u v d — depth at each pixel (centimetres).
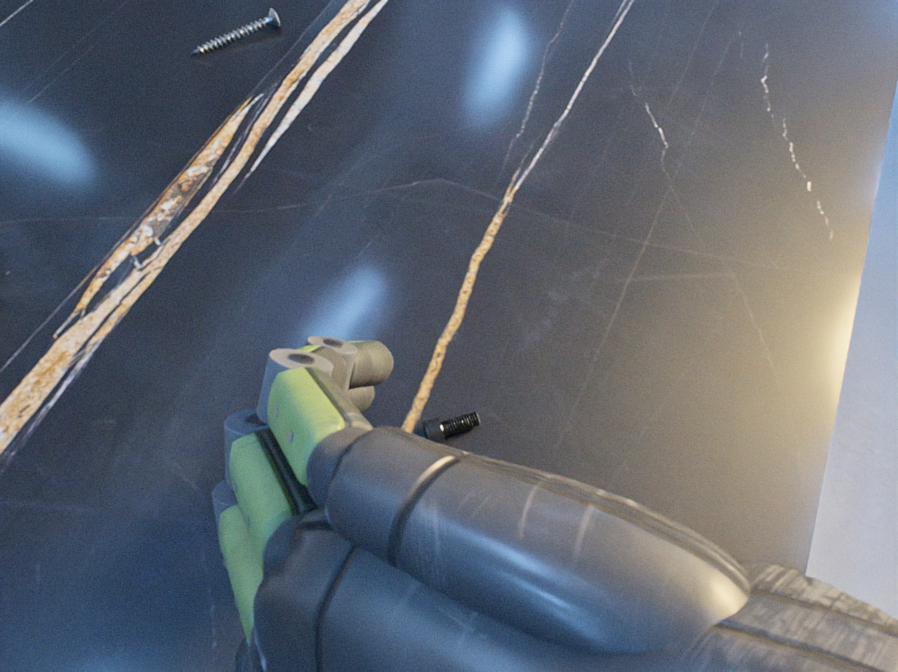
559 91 32.5
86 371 25.5
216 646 20.6
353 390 18.5
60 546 22.2
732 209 28.6
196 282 27.4
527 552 8.6
